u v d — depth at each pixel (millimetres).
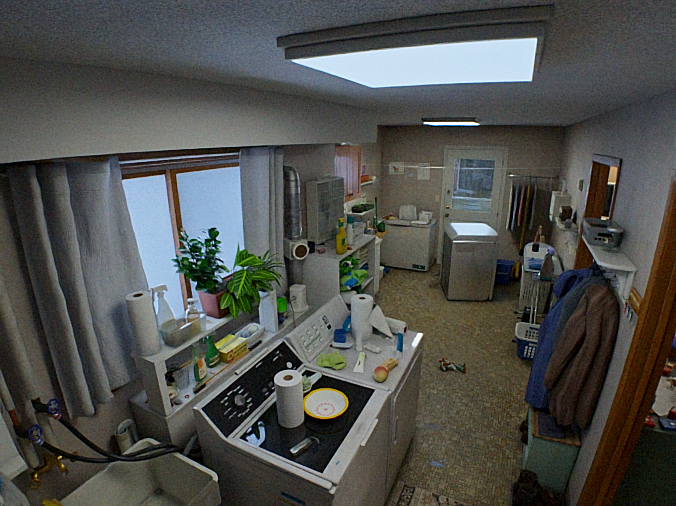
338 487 1384
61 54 870
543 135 5414
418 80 1204
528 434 2485
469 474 2446
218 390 1711
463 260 4993
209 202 2176
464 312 4851
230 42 896
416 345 2382
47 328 1348
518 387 3334
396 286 5747
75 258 1346
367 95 2077
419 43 746
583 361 1881
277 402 1633
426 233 6090
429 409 3097
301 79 1502
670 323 1413
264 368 1934
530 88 1669
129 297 1542
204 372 1928
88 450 1588
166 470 1674
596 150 2907
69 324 1339
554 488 2255
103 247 1479
